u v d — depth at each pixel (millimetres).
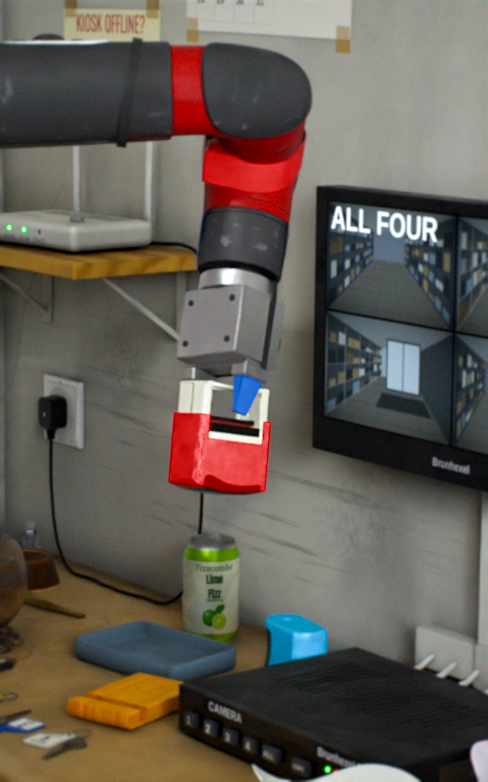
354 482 2487
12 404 3053
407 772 2020
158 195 2737
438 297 2239
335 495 2515
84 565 2928
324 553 2540
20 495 3057
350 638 2516
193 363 2120
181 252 2664
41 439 3001
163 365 2760
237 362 2075
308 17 2478
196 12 2641
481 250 2184
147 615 2693
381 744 2067
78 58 1987
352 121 2436
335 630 2536
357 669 2299
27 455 3033
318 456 2534
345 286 2352
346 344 2359
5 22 2982
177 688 2345
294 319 2547
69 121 1987
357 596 2500
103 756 2188
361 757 2030
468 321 2207
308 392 2538
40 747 2210
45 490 3004
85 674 2454
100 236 2634
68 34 2861
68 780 2119
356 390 2353
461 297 2212
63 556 2915
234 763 2171
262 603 2641
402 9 2356
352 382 2357
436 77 2324
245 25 2569
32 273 2983
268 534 2620
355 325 2345
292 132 2048
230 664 2466
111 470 2873
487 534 2290
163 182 2727
